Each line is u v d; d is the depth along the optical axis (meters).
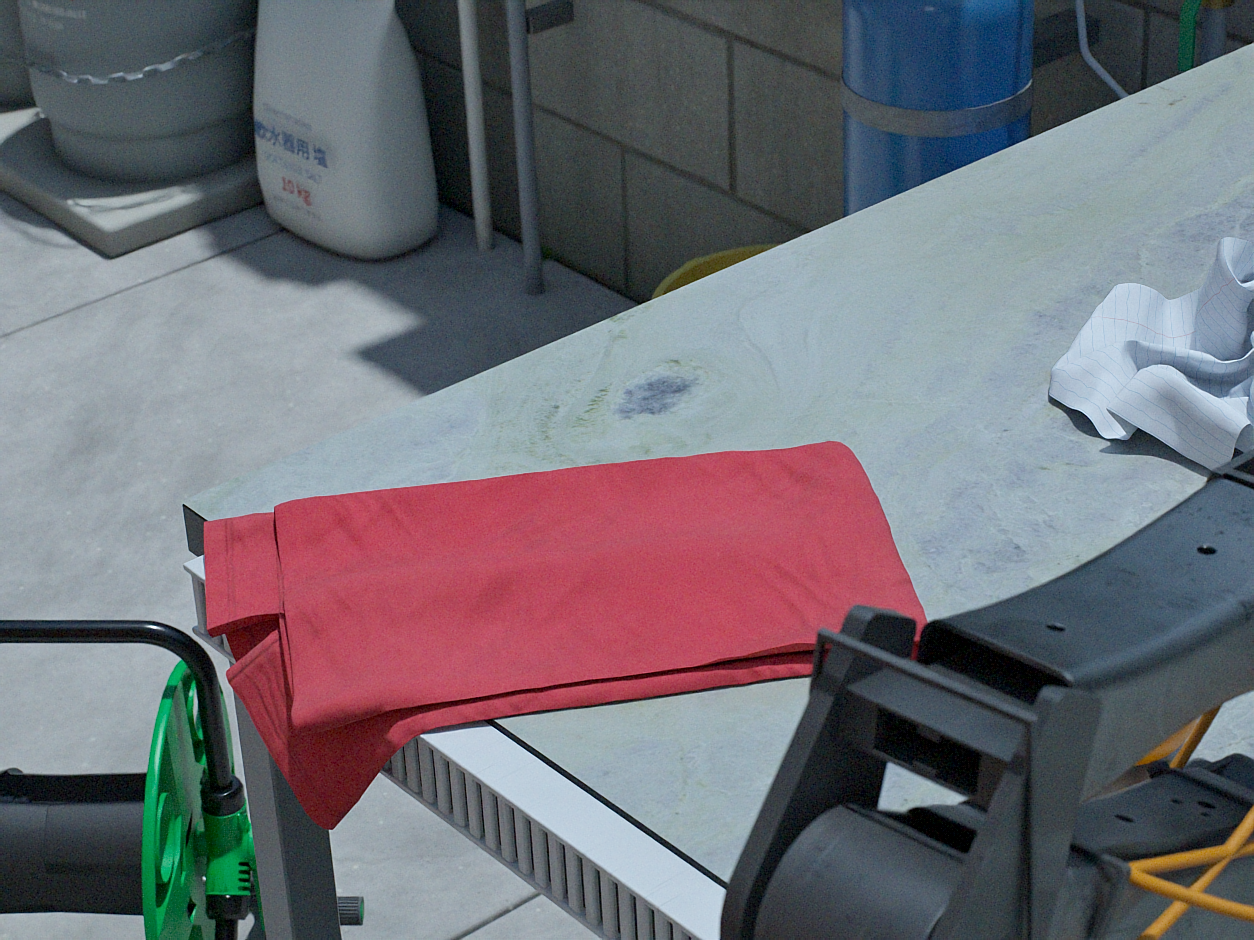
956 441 1.616
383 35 3.580
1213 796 1.059
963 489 1.573
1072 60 2.881
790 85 3.235
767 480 1.563
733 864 1.308
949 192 1.886
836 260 1.811
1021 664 0.927
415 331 3.571
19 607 3.080
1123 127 1.960
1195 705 0.950
